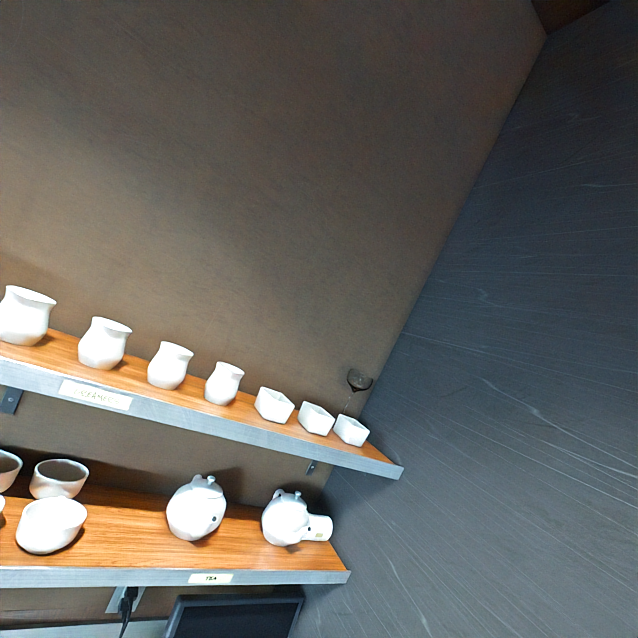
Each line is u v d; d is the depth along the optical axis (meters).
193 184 0.723
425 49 0.882
